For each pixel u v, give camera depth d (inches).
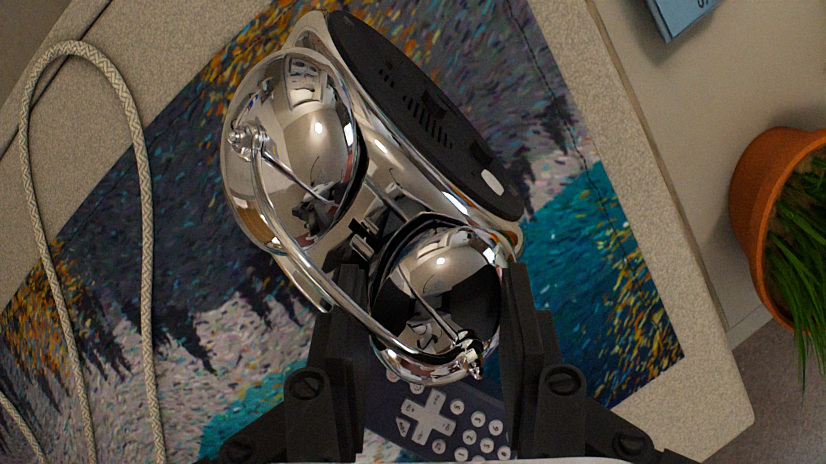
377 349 7.78
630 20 16.08
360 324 6.22
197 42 11.91
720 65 16.46
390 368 7.89
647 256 13.49
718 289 18.15
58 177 12.43
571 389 5.98
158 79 12.04
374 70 8.53
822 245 13.23
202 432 14.18
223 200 12.74
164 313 13.35
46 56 11.43
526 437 6.28
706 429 14.76
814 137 13.89
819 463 60.30
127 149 12.35
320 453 5.16
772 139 15.92
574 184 12.98
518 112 12.56
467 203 8.02
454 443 13.47
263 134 6.93
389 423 13.28
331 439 5.30
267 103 6.99
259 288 13.28
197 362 13.69
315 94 6.99
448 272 7.34
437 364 6.78
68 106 12.03
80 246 12.85
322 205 7.02
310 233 7.15
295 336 13.58
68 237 12.78
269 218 6.12
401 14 11.97
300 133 6.87
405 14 11.98
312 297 8.22
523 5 12.02
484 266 7.55
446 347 7.59
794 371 56.83
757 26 16.21
